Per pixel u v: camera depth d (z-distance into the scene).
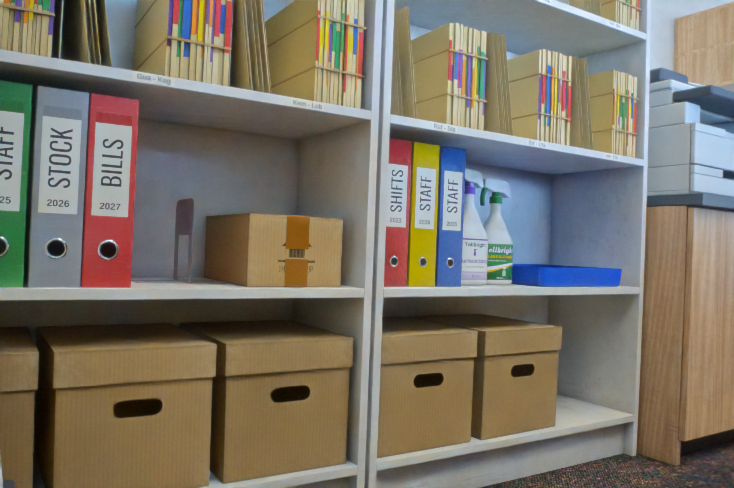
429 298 1.776
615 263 1.821
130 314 1.348
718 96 1.703
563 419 1.677
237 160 1.472
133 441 1.052
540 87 1.559
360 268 1.286
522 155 1.661
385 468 1.301
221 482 1.144
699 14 2.321
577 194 1.948
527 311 1.983
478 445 1.437
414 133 1.407
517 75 1.621
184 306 1.410
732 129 1.964
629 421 1.734
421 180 1.394
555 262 2.013
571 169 1.894
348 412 1.305
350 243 1.324
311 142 1.499
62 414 0.991
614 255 1.825
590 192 1.906
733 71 2.205
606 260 1.848
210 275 1.366
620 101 1.725
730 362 1.773
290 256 1.215
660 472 1.618
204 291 1.095
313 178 1.483
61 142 0.991
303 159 1.533
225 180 1.458
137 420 1.055
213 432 1.187
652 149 1.828
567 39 1.789
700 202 1.646
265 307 1.514
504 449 1.522
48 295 0.964
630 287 1.727
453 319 1.683
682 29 2.378
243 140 1.480
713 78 2.268
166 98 1.146
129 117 1.046
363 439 1.272
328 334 1.308
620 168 1.818
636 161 1.735
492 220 1.597
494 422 1.486
